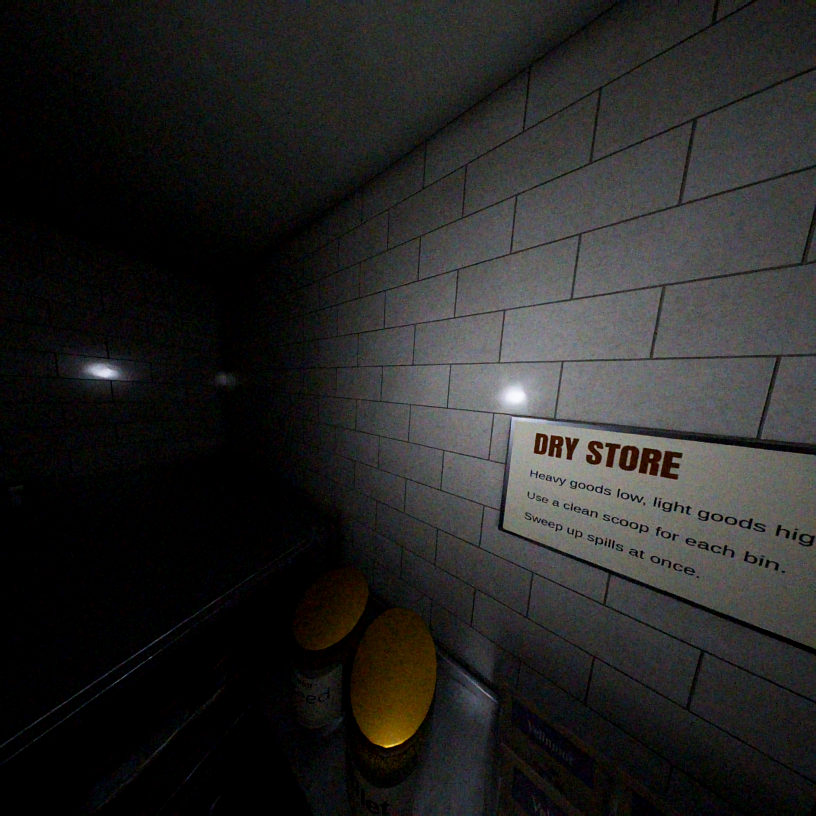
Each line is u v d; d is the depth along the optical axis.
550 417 0.296
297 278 0.635
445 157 0.356
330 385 0.577
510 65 0.284
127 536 0.485
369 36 0.268
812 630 0.189
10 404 0.609
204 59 0.296
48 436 0.665
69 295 0.672
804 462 0.186
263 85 0.318
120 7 0.257
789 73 0.181
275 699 0.355
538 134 0.282
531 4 0.239
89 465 0.737
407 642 0.315
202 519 0.562
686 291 0.221
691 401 0.224
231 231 0.632
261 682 0.374
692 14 0.207
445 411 0.387
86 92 0.338
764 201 0.192
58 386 0.672
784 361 0.191
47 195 0.543
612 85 0.241
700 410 0.221
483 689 0.367
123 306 0.766
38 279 0.626
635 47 0.229
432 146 0.367
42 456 0.660
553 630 0.311
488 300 0.332
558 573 0.303
